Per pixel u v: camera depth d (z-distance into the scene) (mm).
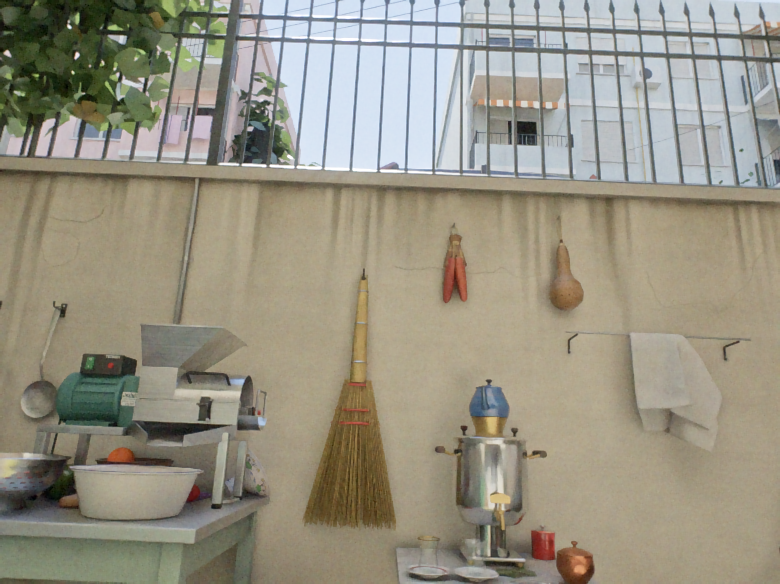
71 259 2039
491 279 2030
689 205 2119
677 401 1761
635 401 1910
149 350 1526
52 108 2324
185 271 2012
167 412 1498
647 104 2380
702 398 1789
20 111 2239
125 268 2031
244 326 1973
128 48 2303
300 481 1829
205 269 2032
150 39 2405
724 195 2099
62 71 2291
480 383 1923
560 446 1867
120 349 1947
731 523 1803
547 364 1943
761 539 1790
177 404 1504
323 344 1958
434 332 1973
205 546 1284
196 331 1517
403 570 1440
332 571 1754
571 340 1968
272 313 1988
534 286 2023
